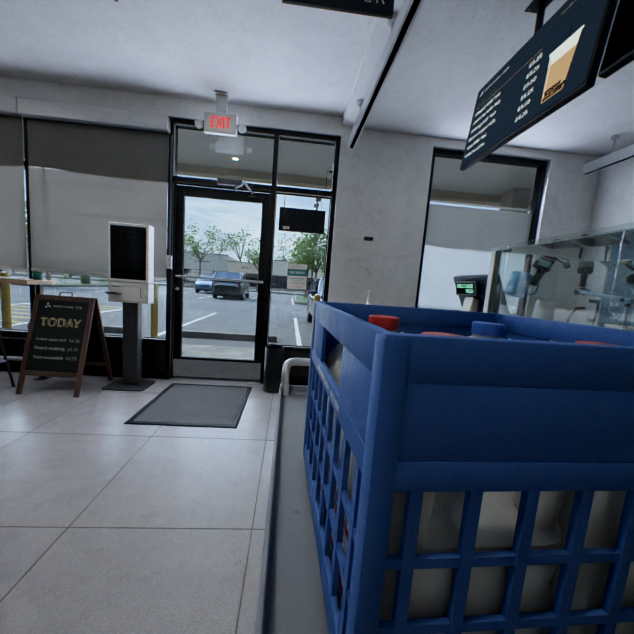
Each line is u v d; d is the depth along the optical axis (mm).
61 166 2997
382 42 2035
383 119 2943
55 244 3077
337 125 3118
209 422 2400
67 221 3060
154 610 1032
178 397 2852
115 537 1305
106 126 2982
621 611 210
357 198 3225
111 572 1152
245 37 2188
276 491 437
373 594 182
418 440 174
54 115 2866
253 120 3056
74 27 2212
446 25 1872
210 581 1146
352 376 230
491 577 203
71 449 1917
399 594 187
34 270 3087
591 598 221
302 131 3111
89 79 2803
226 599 1085
